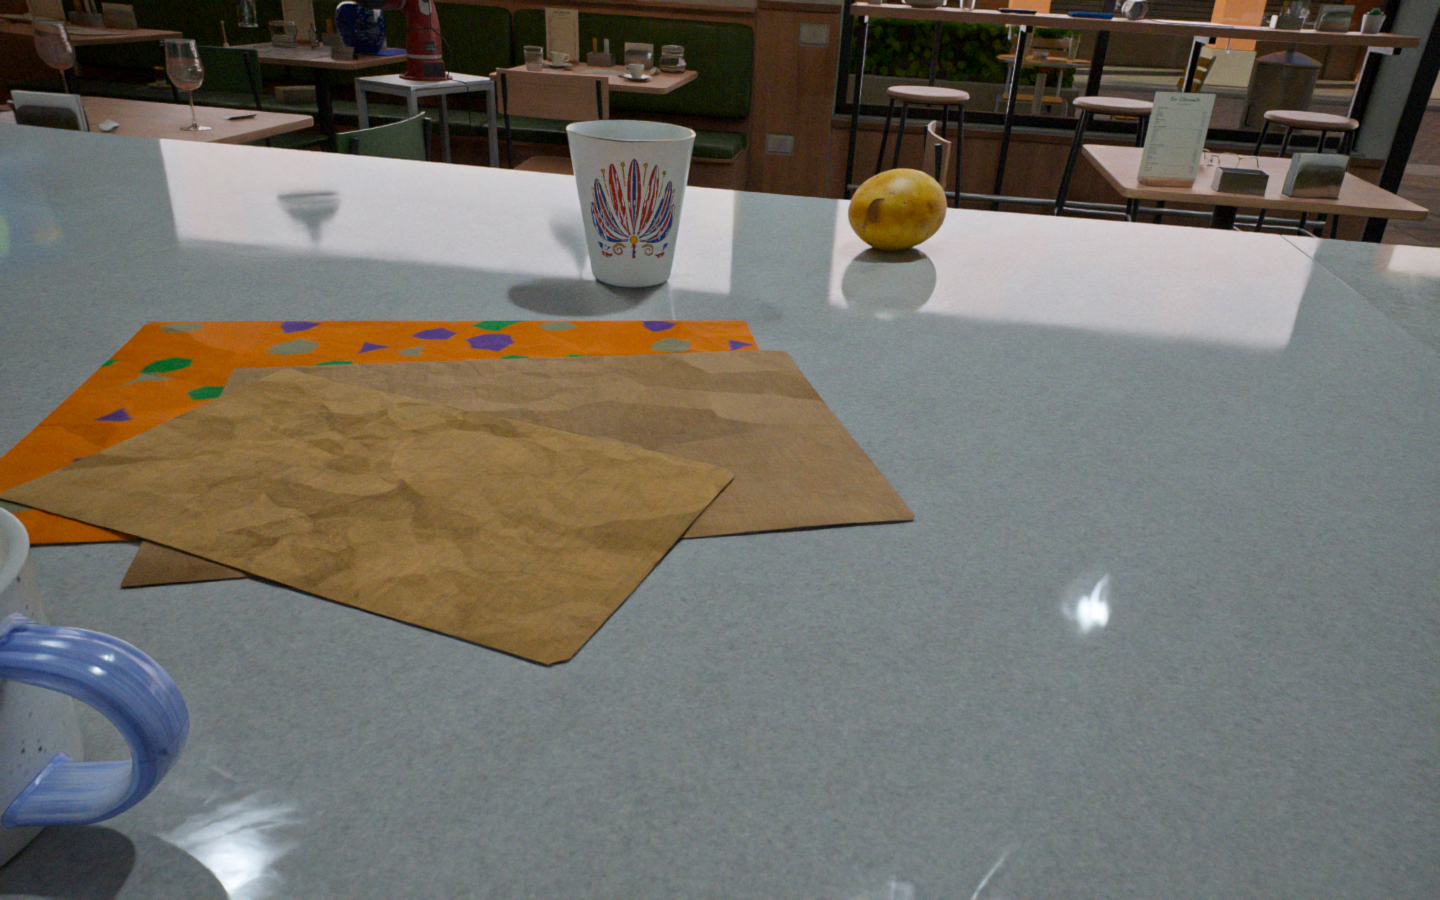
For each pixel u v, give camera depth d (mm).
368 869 249
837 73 4902
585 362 555
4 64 5084
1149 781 292
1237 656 348
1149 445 502
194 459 428
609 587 361
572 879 250
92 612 336
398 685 311
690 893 248
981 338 637
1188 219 4875
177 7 5155
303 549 371
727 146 4571
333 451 441
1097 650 347
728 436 479
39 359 525
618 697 311
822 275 749
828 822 271
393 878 247
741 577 374
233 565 360
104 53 5290
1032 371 588
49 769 253
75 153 986
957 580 381
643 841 261
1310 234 4339
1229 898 256
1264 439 517
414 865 251
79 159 963
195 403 483
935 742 301
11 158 947
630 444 466
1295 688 334
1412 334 692
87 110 2687
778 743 296
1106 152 2985
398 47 5055
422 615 341
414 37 4027
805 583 373
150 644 322
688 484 430
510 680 315
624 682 317
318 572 359
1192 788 290
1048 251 847
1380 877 265
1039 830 273
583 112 3604
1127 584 385
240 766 278
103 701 229
